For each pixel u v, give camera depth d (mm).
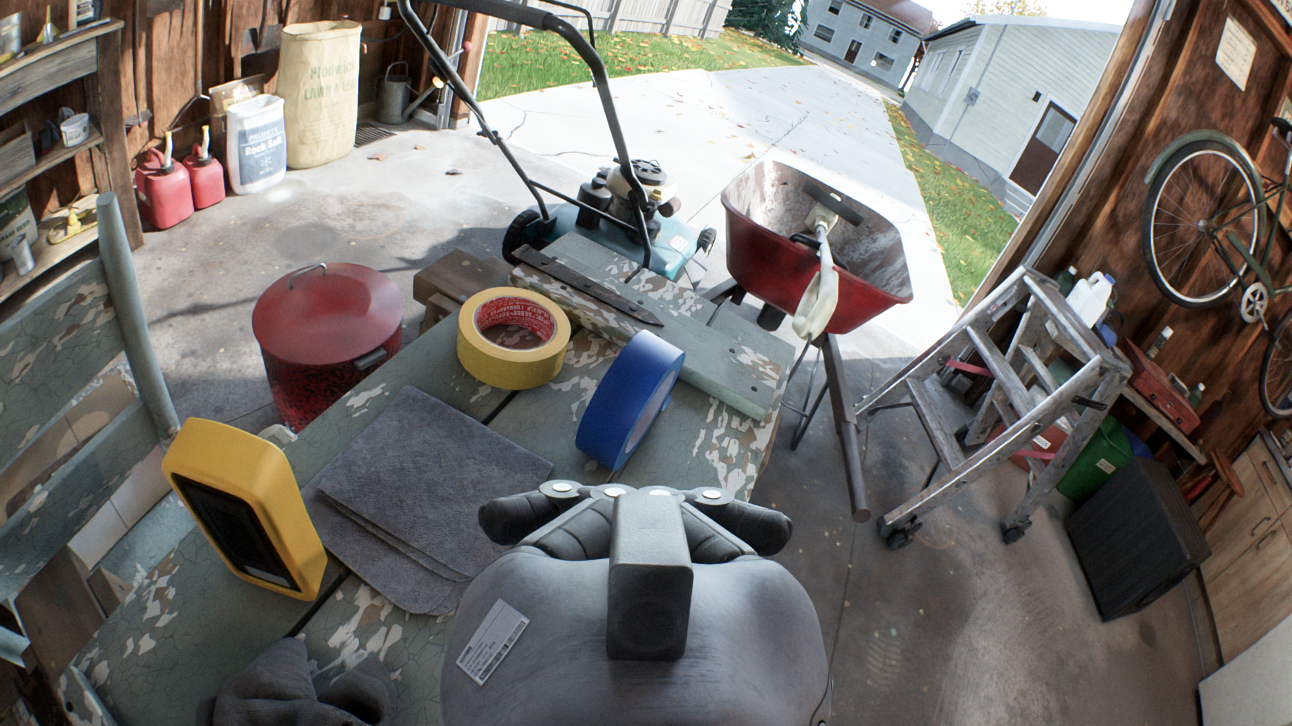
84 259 1060
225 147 1542
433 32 2304
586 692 78
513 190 2221
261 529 209
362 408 398
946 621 1194
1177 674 1140
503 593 105
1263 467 1294
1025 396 1172
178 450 179
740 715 77
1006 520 1513
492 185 2202
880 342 2239
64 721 99
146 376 282
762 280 1312
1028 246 1767
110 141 916
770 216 1760
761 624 102
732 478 473
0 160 520
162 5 1008
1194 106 1152
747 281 1346
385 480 352
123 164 1007
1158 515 1204
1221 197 1243
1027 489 1448
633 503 106
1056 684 1074
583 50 631
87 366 215
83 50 649
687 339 578
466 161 2317
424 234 1775
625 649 84
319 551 268
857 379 1946
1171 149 1081
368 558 307
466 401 443
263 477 196
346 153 2035
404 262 1623
